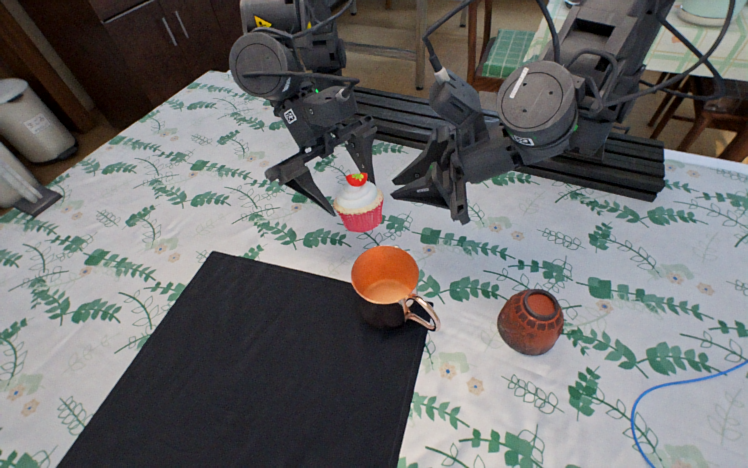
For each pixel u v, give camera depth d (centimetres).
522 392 41.9
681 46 99.6
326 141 44.7
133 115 202.9
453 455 38.4
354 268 45.4
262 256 57.1
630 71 47.6
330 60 67.5
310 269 54.9
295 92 43.0
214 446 40.5
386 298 50.6
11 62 190.8
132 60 171.6
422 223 59.1
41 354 49.1
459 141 39.8
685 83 146.1
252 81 37.3
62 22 167.4
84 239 62.1
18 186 64.3
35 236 63.4
